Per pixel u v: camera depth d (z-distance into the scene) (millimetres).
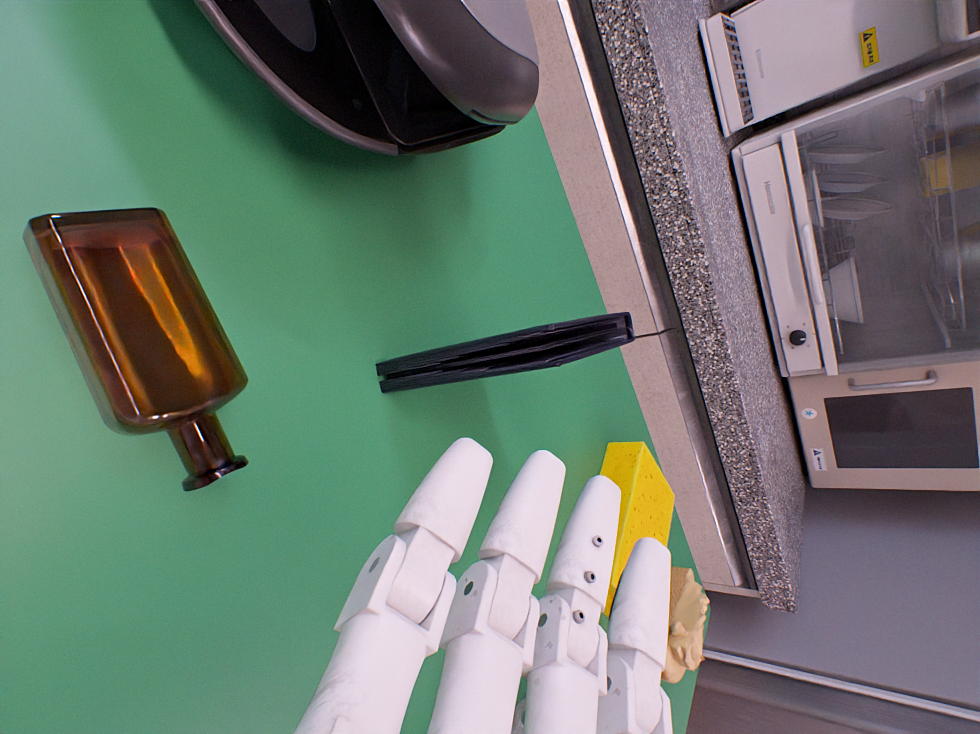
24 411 167
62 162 183
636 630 110
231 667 207
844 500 1091
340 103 228
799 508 923
